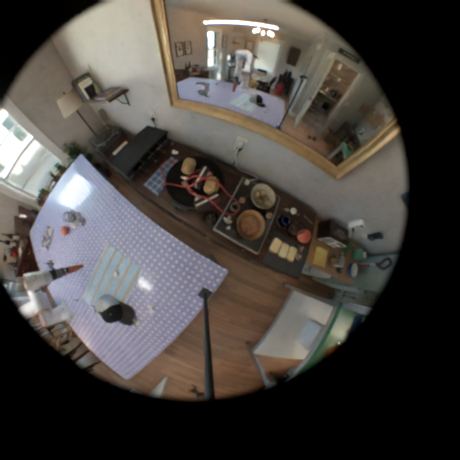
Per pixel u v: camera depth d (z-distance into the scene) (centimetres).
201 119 64.8
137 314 45.5
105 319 34.3
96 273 55.1
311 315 65.2
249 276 119.9
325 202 53.4
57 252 59.2
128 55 39.8
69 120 103.1
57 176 115.1
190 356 71.4
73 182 88.5
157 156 87.4
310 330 49.4
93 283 51.8
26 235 65.9
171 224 153.9
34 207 93.7
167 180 67.0
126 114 98.8
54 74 50.0
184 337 87.1
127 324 40.9
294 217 62.3
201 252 137.3
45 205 79.4
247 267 125.1
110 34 26.6
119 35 27.6
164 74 43.7
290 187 66.4
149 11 16.0
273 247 54.9
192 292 52.3
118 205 75.9
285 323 69.1
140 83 58.0
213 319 98.4
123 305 46.3
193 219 66.5
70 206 77.3
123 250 62.9
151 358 30.1
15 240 60.8
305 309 71.7
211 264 58.7
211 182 57.9
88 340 29.5
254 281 116.3
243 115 46.9
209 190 57.3
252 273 121.1
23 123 47.7
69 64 52.1
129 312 44.6
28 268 62.7
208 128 68.3
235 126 56.8
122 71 52.2
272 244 55.7
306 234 50.6
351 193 35.4
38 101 52.5
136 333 39.0
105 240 65.5
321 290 91.0
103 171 175.7
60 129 97.6
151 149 84.8
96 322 38.9
